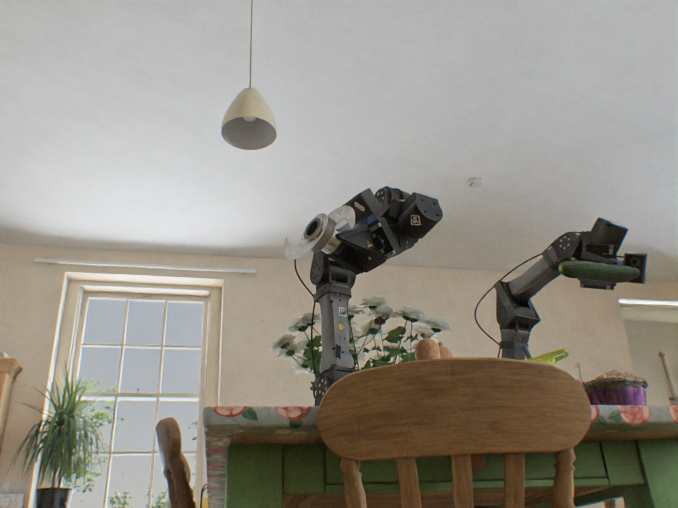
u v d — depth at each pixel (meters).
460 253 5.509
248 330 5.119
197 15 3.105
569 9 3.174
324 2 3.069
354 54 3.380
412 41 3.316
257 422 0.961
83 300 5.214
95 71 3.406
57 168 4.161
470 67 3.504
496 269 5.829
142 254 5.212
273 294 5.300
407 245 1.266
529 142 4.137
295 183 4.438
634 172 4.504
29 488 4.314
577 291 5.951
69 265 5.044
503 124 3.960
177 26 3.160
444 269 5.752
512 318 1.700
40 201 4.497
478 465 1.103
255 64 3.412
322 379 1.359
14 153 4.001
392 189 1.304
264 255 5.380
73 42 3.221
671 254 5.712
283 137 3.978
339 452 0.930
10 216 4.656
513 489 0.915
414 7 3.120
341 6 3.095
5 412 4.415
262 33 3.224
